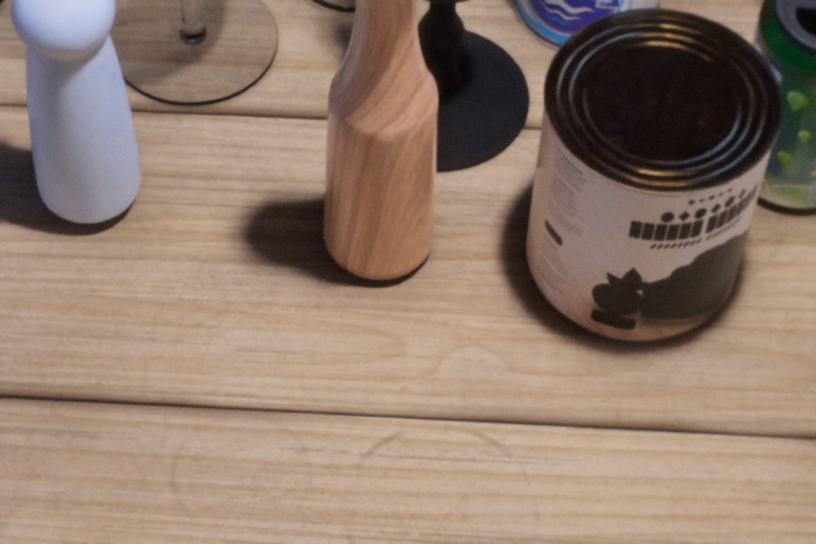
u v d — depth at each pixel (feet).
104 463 3.113
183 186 3.400
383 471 3.102
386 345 3.226
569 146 2.964
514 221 3.356
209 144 3.448
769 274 3.295
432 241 3.288
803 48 3.087
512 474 3.098
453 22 3.318
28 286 3.292
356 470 3.103
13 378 3.197
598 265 3.091
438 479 3.094
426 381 3.189
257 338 3.234
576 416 3.153
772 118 2.989
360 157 3.036
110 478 3.098
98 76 3.077
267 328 3.245
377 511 3.065
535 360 3.209
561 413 3.156
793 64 3.096
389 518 3.058
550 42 3.552
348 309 3.263
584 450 3.120
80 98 3.089
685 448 3.120
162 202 3.382
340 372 3.199
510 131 3.441
